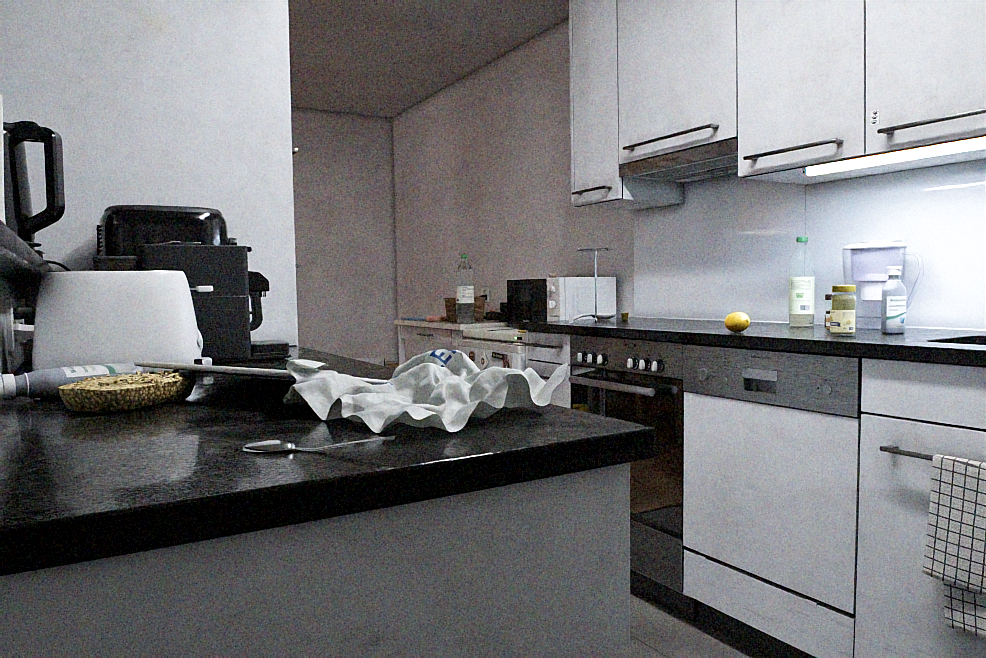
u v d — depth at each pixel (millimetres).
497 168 3997
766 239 2449
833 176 2126
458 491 552
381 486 518
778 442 1773
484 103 4089
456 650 574
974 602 1354
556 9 3247
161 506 441
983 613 1340
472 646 582
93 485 484
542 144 3605
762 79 2035
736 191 2551
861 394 1575
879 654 1559
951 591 1392
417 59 3927
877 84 1740
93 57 1480
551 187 3555
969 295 1886
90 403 778
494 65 3973
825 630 1680
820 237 2268
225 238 1453
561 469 604
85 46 1471
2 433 673
